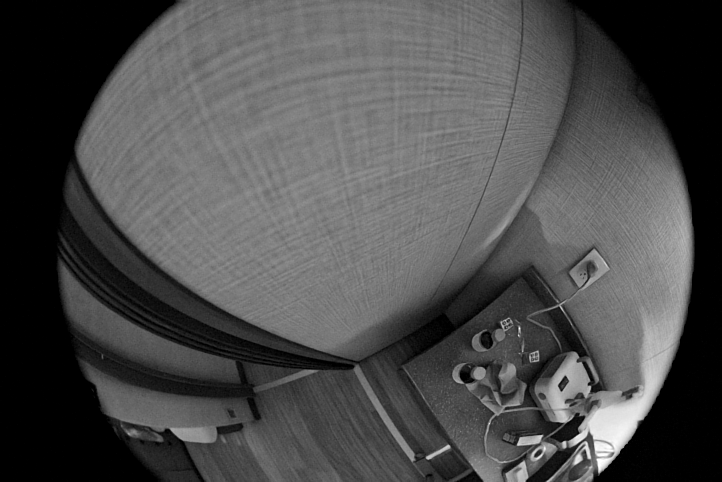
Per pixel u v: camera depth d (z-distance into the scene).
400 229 0.233
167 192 0.072
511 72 0.112
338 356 0.673
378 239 0.226
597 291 0.264
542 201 0.371
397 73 0.094
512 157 0.235
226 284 0.155
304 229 0.161
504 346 0.406
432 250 0.329
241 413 0.757
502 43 0.082
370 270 0.272
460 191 0.235
